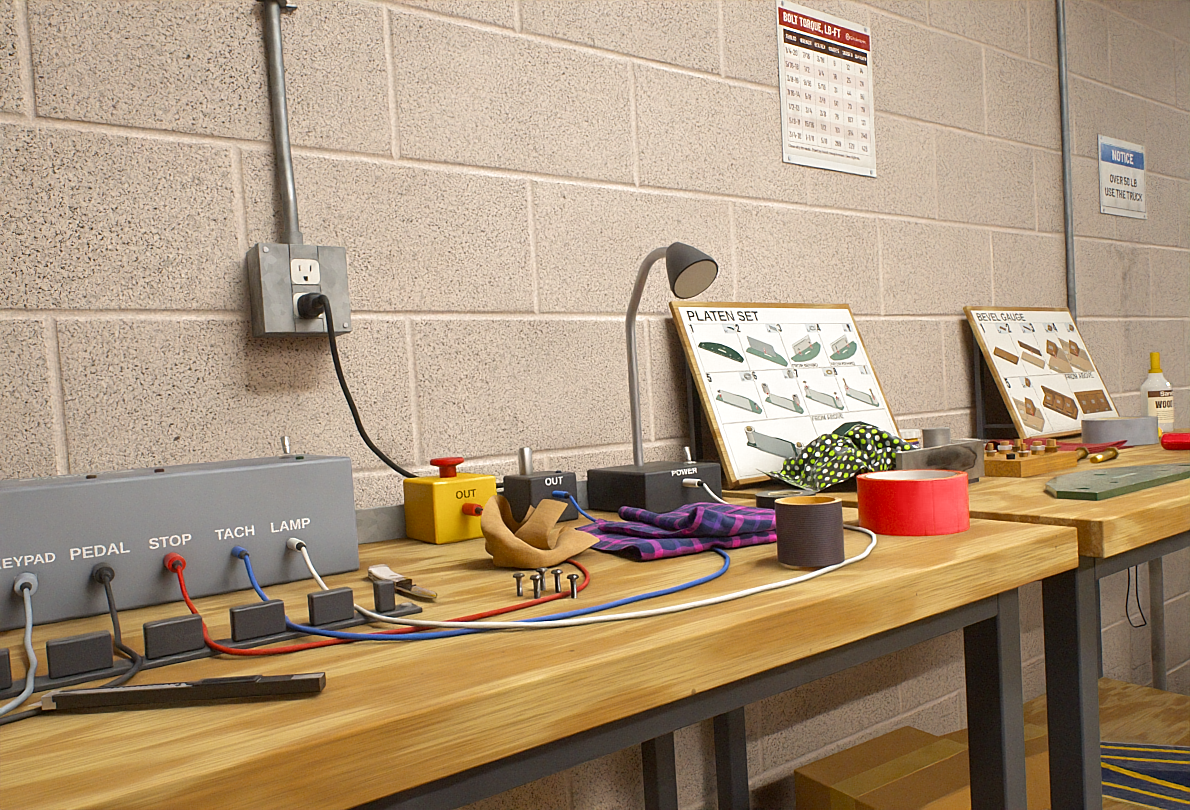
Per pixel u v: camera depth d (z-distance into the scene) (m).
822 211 1.569
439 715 0.420
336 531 0.783
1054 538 0.757
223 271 0.981
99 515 0.675
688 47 1.383
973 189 1.848
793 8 1.519
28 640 0.569
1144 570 2.315
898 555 0.707
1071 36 2.088
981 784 0.808
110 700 0.440
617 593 0.636
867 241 1.642
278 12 1.000
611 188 1.296
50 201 0.886
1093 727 0.882
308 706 0.431
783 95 1.504
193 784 0.357
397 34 1.100
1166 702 1.840
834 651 0.650
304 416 1.034
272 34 0.995
